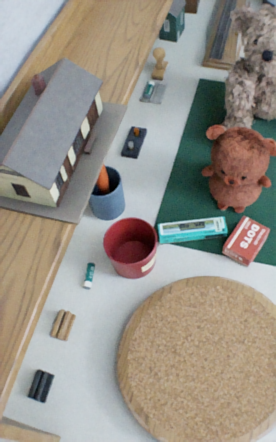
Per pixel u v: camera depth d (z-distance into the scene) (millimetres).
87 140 571
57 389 680
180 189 863
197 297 711
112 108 602
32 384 681
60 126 508
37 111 498
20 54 615
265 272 761
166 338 679
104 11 744
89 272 771
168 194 859
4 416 649
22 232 513
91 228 835
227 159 723
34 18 626
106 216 827
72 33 707
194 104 983
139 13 732
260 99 894
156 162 907
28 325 452
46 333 732
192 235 782
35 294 470
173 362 658
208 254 788
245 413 608
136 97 1013
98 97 577
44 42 627
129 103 1004
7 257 497
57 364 703
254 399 618
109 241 760
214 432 597
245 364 647
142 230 774
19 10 581
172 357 662
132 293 760
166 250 799
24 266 489
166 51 1097
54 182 498
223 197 806
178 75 1044
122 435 636
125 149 913
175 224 796
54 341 724
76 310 751
